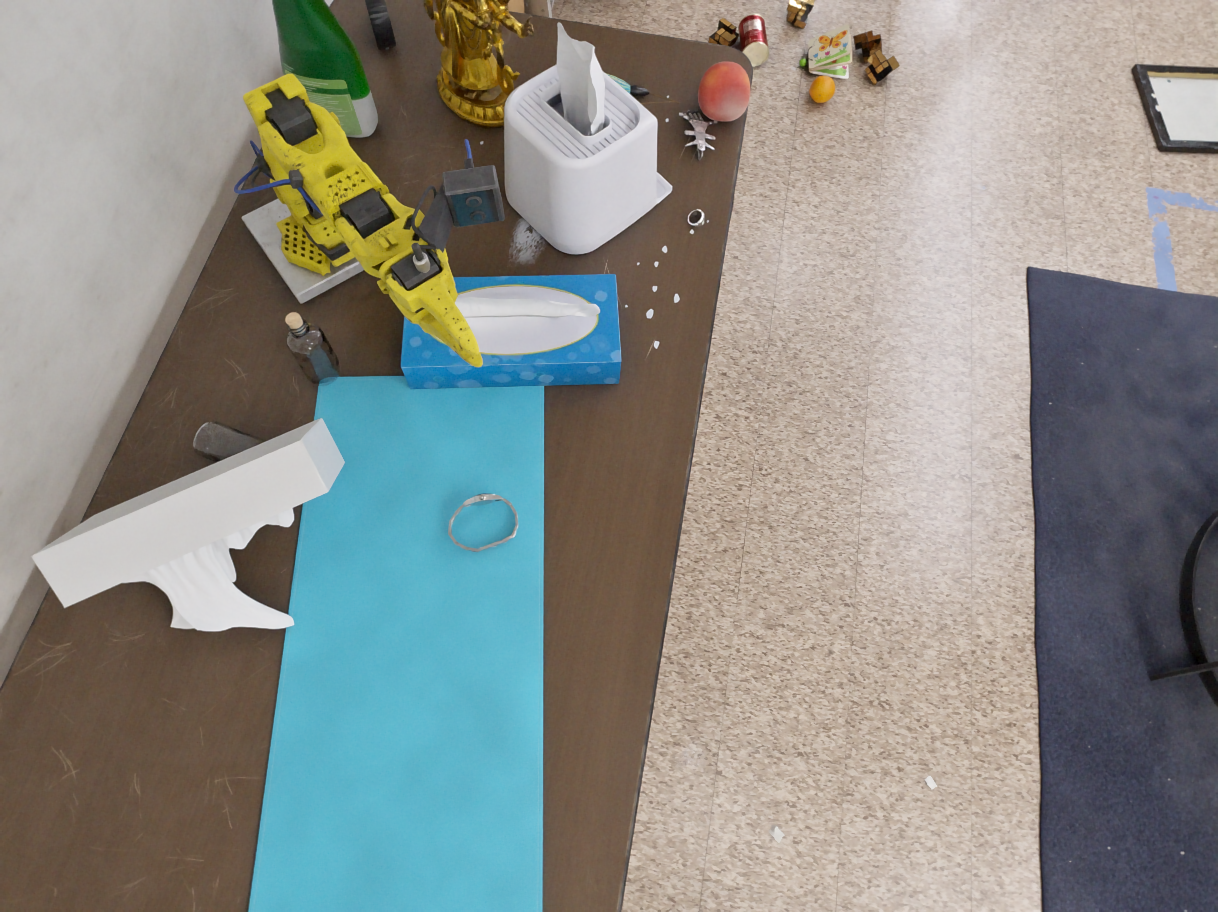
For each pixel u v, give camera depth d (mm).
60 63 743
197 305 917
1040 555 1592
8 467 768
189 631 769
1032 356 1781
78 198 794
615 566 808
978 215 1948
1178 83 2149
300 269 919
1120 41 2212
